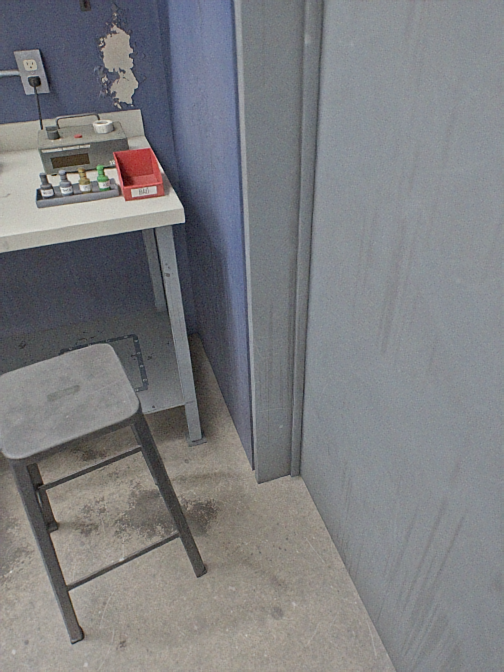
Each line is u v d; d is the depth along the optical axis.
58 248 1.819
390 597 1.104
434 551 0.863
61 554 1.434
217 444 1.741
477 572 0.749
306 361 1.306
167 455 1.709
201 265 1.734
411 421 0.841
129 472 1.656
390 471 0.962
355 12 0.735
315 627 1.260
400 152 0.703
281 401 1.398
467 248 0.613
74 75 1.515
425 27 0.599
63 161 1.346
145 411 1.588
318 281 1.104
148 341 1.878
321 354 1.187
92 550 1.441
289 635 1.247
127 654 1.223
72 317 2.006
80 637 1.241
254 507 1.538
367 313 0.910
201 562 1.356
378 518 1.071
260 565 1.392
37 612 1.308
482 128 0.547
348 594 1.322
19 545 1.460
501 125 0.521
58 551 1.442
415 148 0.669
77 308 1.989
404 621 1.057
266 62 0.855
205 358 2.115
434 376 0.745
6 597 1.341
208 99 1.122
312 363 1.264
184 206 1.814
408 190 0.705
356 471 1.135
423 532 0.887
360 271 0.900
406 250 0.743
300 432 1.492
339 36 0.793
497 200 0.549
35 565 1.410
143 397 1.639
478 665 0.805
